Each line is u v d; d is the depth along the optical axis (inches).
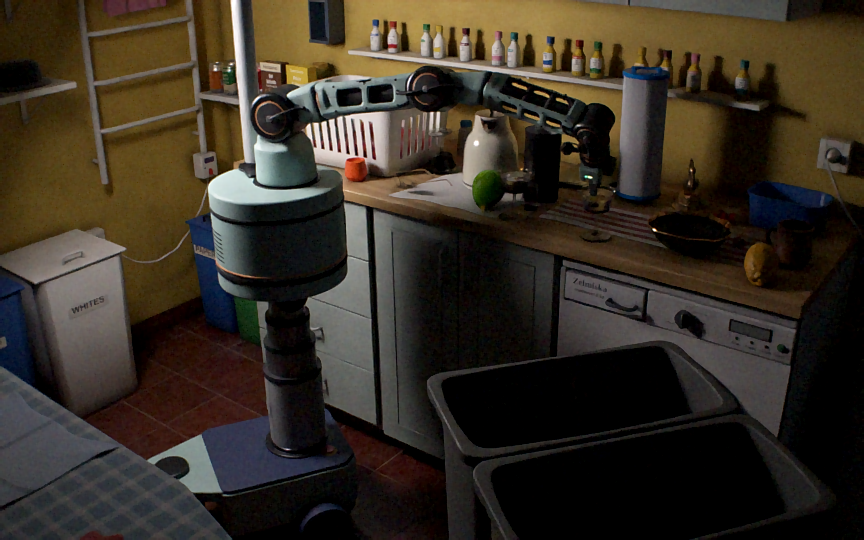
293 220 81.26
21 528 46.70
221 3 137.14
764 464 55.09
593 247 82.19
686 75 94.73
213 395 125.35
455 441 55.26
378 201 96.12
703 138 96.06
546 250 84.48
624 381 67.01
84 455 53.19
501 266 89.66
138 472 51.80
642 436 55.33
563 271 85.05
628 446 55.24
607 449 54.86
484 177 90.88
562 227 87.09
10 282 107.53
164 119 134.82
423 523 99.49
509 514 54.42
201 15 135.28
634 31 96.70
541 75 101.80
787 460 52.73
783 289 73.19
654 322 80.61
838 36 83.20
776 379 74.95
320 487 94.36
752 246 74.98
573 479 55.01
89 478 51.15
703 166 97.20
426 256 95.63
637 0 82.23
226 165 147.47
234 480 91.65
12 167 115.98
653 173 91.24
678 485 57.70
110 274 117.05
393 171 102.31
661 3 80.86
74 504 48.83
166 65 132.48
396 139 100.48
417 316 99.65
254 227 81.13
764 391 76.07
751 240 83.23
